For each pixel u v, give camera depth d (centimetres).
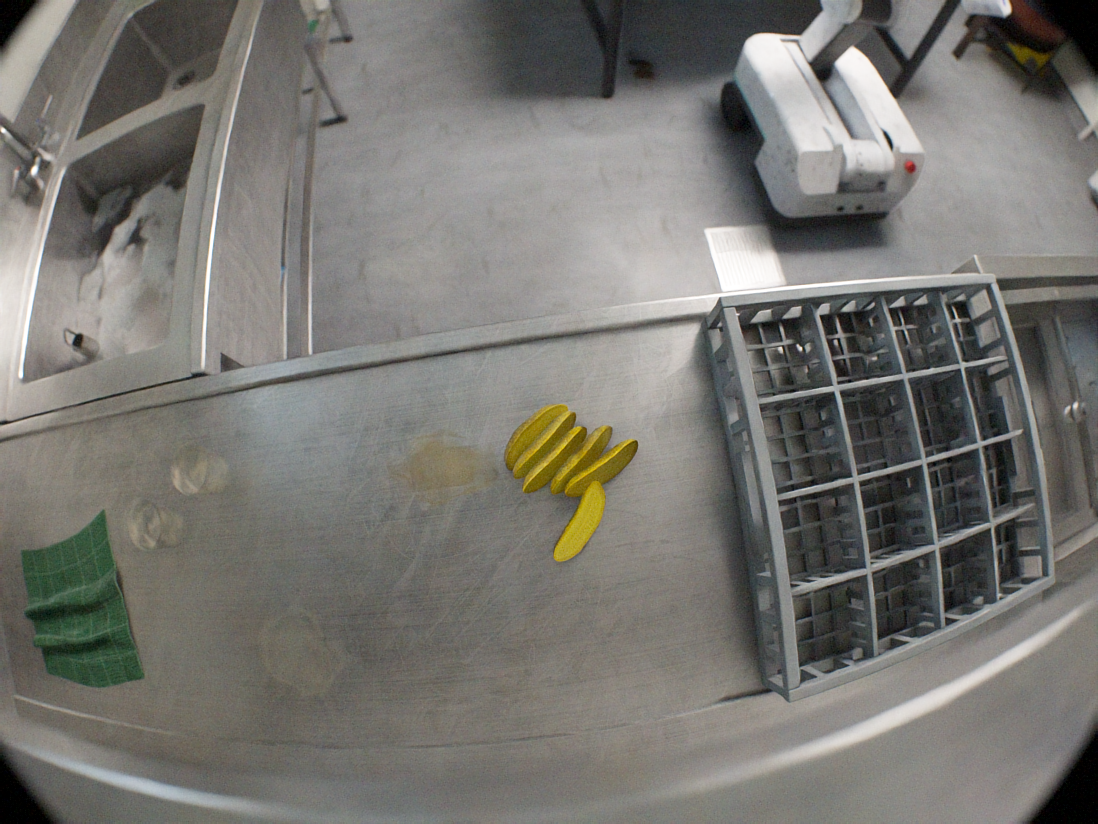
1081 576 57.5
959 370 66.8
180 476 73.6
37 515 72.2
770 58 147.7
